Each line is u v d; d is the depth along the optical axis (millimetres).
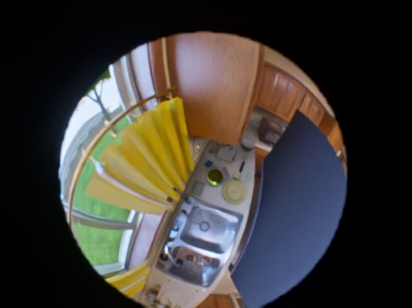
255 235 517
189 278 374
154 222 437
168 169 310
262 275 160
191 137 574
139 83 118
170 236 544
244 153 958
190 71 135
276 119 965
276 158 640
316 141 148
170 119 211
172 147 298
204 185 775
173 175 358
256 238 481
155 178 247
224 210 666
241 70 96
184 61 95
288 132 451
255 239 484
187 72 140
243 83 135
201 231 743
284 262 119
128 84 97
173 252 509
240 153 958
